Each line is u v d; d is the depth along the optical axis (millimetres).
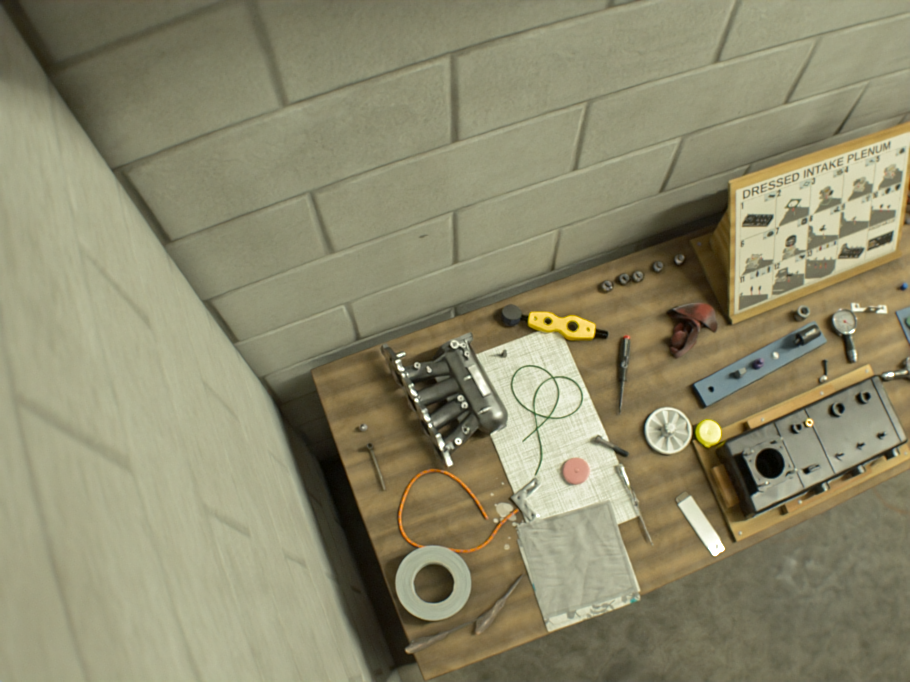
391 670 2190
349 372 1744
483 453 1693
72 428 557
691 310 1731
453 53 1026
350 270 1459
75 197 757
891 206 1720
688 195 1703
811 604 2436
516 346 1757
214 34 839
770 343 1761
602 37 1097
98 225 814
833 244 1732
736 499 1628
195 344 1150
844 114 1604
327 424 2211
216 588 775
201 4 792
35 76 733
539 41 1059
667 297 1792
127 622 516
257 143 1040
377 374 1743
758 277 1719
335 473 2568
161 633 572
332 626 1437
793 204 1628
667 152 1486
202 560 765
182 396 948
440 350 1679
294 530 1443
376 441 1701
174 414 875
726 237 1723
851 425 1622
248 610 868
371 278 1519
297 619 1132
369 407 1722
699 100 1351
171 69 860
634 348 1758
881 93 1572
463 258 1586
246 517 1063
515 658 2401
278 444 1668
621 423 1711
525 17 1003
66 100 834
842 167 1609
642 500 1663
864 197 1678
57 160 732
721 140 1520
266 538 1143
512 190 1411
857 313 1782
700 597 2450
